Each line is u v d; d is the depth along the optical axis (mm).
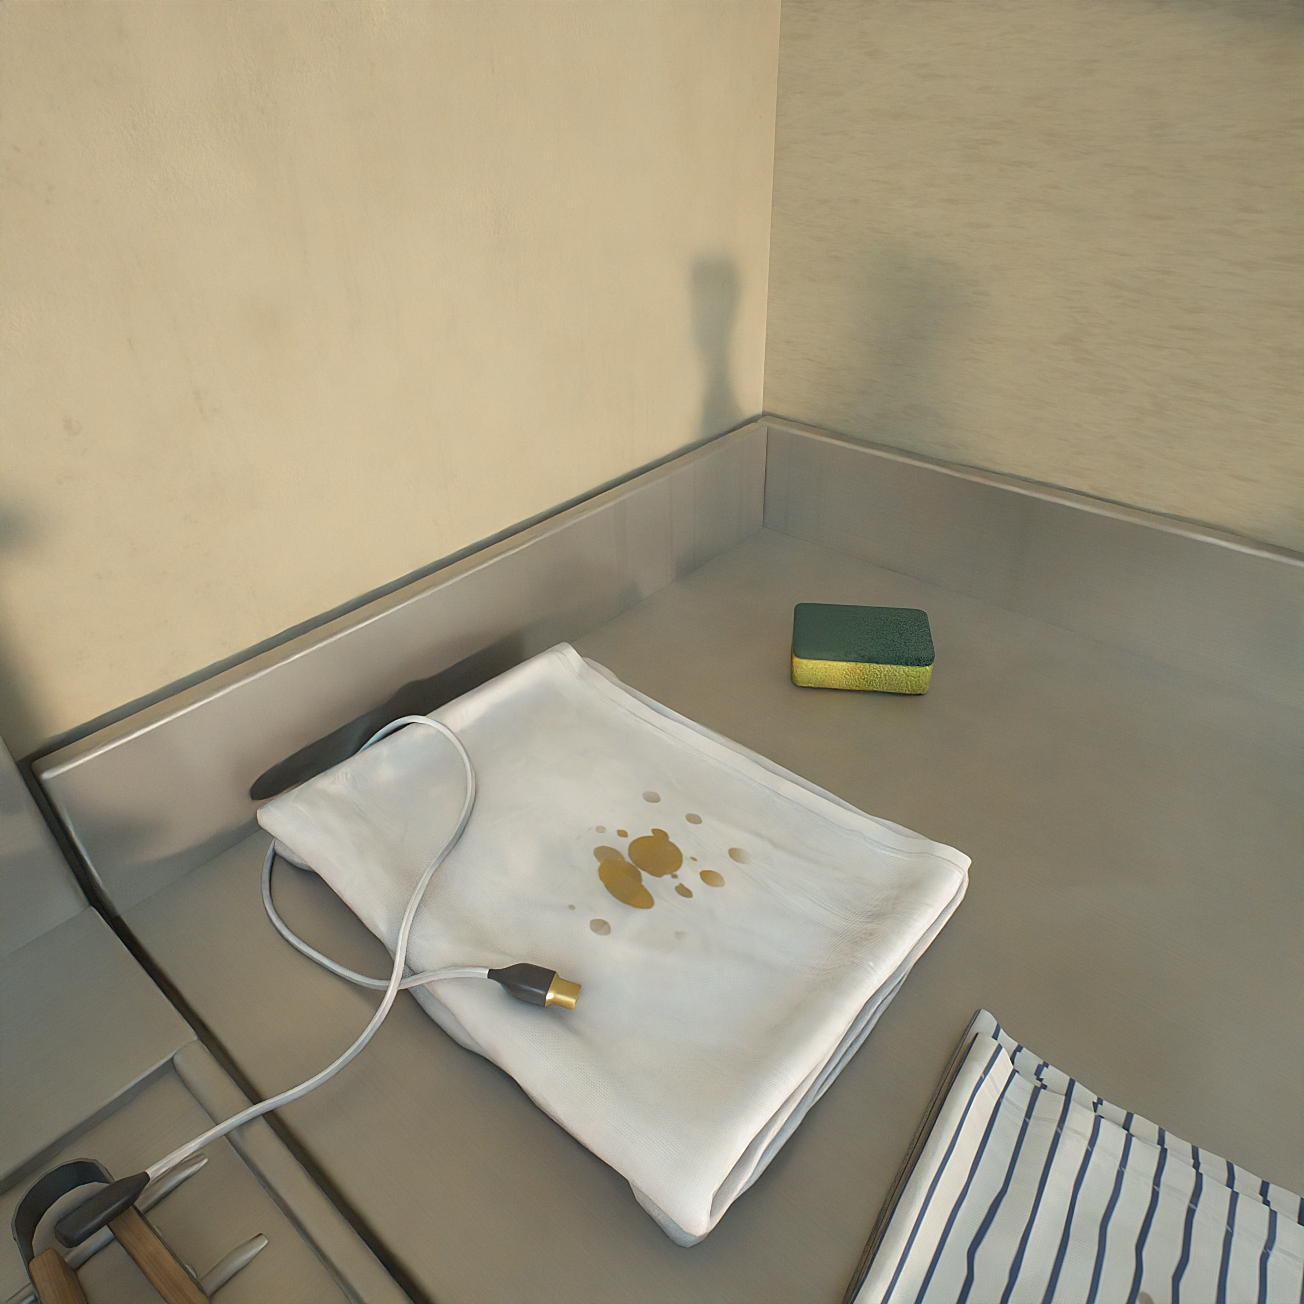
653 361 693
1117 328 607
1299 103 500
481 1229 352
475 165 519
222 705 486
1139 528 626
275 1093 399
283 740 524
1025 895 482
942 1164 349
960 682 640
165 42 387
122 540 445
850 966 402
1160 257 574
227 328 447
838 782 557
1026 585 700
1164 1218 339
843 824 480
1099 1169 354
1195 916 468
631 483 695
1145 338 599
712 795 505
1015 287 639
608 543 684
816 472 784
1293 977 437
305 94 436
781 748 585
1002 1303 318
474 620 606
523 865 461
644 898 433
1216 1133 376
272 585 515
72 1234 308
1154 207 565
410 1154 376
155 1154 368
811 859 466
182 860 501
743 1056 375
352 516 539
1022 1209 342
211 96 407
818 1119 385
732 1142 339
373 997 438
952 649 675
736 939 423
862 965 401
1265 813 528
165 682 487
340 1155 376
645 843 463
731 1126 343
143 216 403
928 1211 338
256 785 521
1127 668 650
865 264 704
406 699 585
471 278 544
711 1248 344
